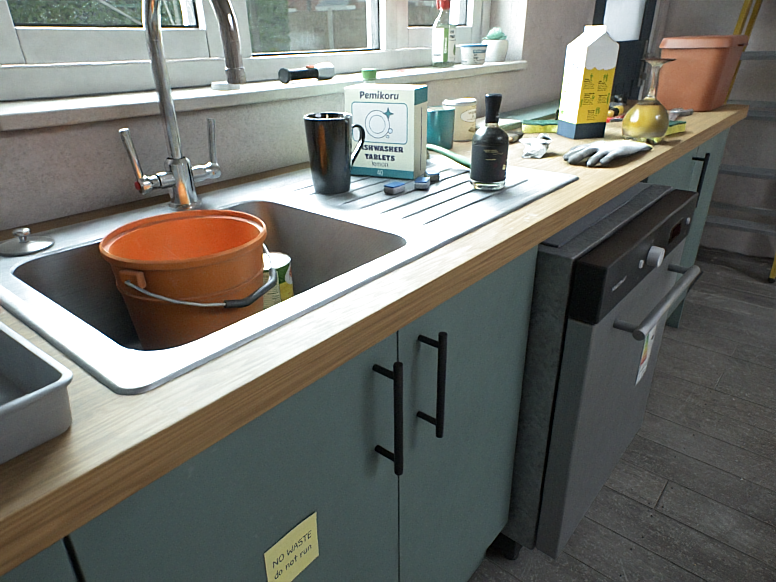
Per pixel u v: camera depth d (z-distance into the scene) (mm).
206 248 865
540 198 952
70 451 392
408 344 721
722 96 1883
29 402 374
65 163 879
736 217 3015
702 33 2839
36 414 386
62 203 891
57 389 387
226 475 529
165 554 498
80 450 392
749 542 1391
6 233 822
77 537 426
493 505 1152
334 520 697
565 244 1000
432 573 994
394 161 1090
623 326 1040
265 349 511
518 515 1237
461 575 1114
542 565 1332
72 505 372
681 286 1181
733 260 3024
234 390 454
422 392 785
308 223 920
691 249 2101
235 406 460
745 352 2182
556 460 1115
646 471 1608
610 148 1194
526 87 1963
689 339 2276
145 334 738
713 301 2584
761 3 2619
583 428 1092
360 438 693
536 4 1859
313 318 565
